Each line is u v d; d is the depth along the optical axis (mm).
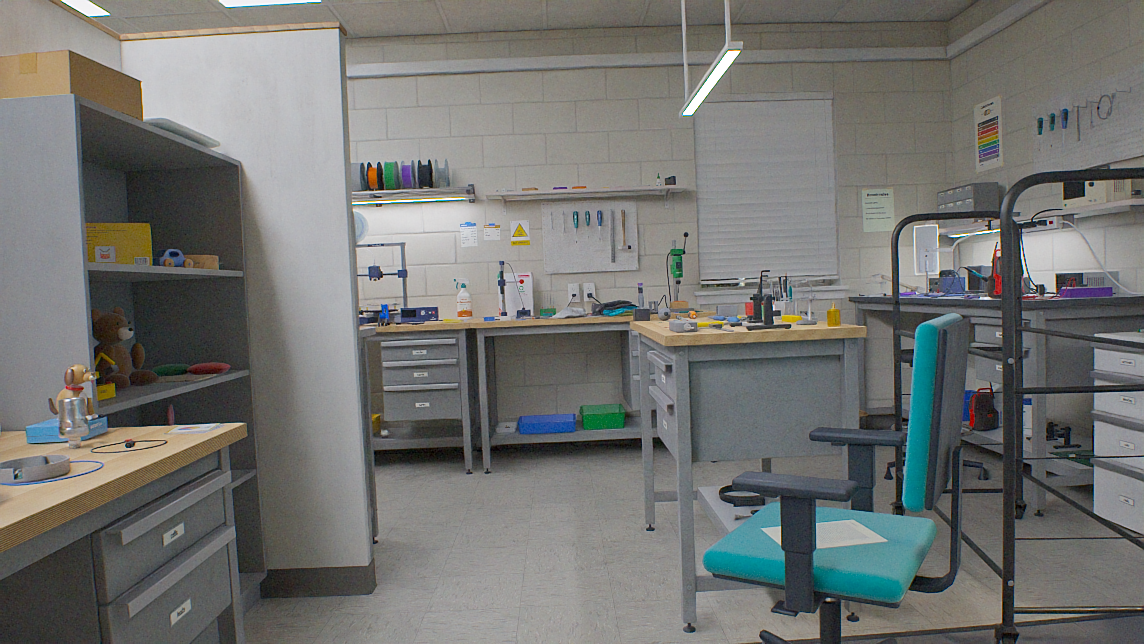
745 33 4917
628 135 4927
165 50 2513
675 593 2520
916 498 1456
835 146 4979
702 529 3174
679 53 4861
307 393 2579
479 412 4930
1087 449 3463
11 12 1967
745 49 4920
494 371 4920
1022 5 4056
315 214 2552
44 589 1154
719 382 2231
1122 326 3103
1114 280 3304
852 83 4948
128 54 2510
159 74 2516
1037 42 4025
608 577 2689
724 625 2261
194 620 1434
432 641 2236
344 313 2570
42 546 1023
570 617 2369
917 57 4901
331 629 2338
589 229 4924
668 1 4459
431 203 4914
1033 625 2131
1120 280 3504
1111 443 2889
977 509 3239
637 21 4783
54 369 1651
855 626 2205
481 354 4298
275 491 2592
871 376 5042
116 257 1975
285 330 2567
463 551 3026
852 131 4963
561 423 4519
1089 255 3714
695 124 4957
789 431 2243
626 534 3155
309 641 2258
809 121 4976
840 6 4639
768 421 2240
